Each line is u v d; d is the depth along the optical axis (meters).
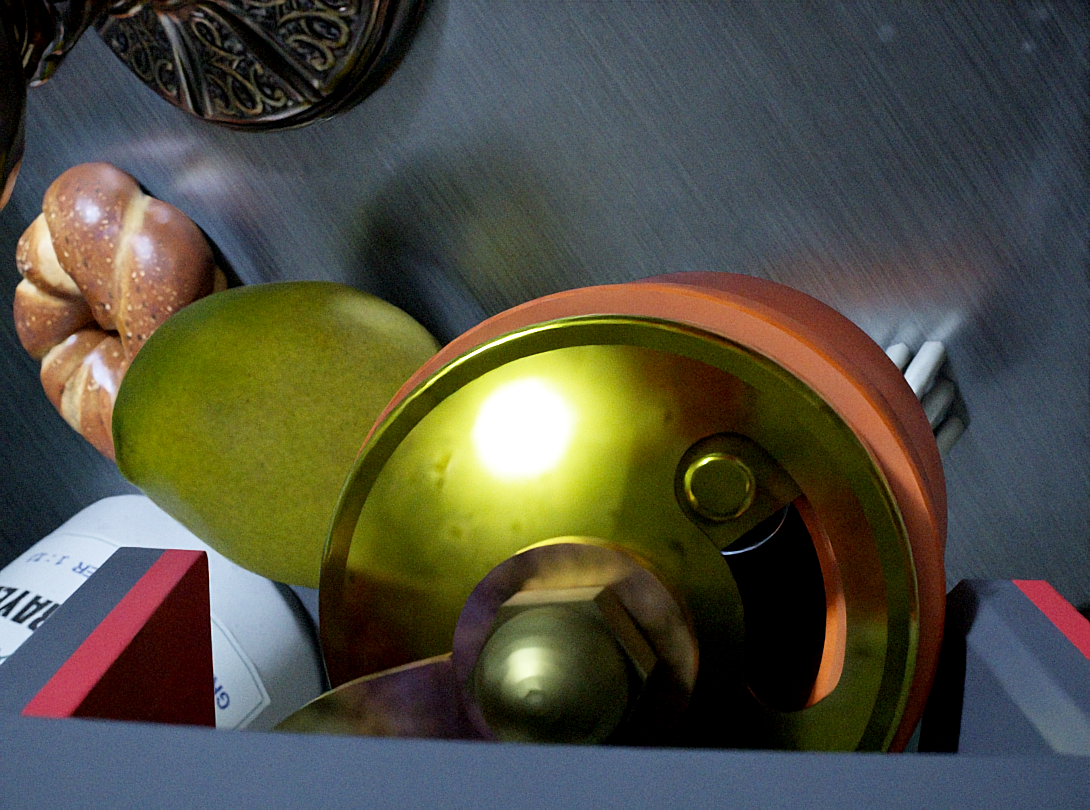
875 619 0.111
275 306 0.441
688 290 0.123
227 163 0.502
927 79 0.370
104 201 0.506
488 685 0.093
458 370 0.117
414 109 0.453
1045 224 0.372
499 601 0.103
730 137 0.406
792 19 0.380
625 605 0.101
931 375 0.394
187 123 0.502
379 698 0.104
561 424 0.113
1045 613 0.116
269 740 0.063
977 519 0.423
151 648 0.109
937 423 0.415
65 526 0.590
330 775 0.060
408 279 0.486
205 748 0.062
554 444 0.113
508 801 0.059
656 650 0.101
